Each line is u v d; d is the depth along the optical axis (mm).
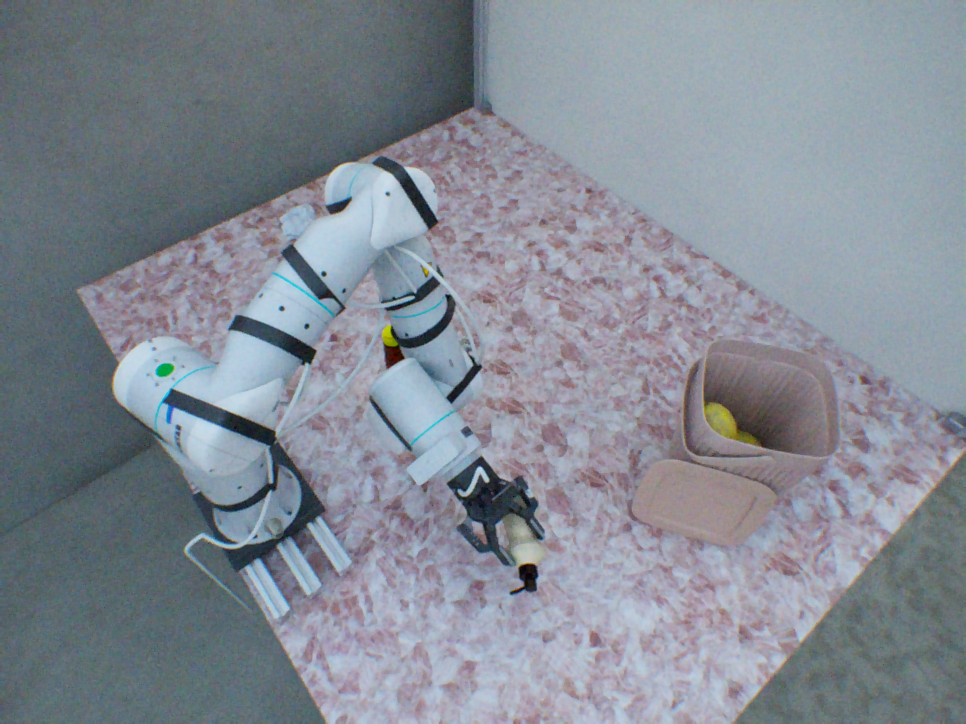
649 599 1066
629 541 1127
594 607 1059
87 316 1759
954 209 1068
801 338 1405
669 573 1092
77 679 1798
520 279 1523
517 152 1834
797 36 1124
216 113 1633
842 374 1344
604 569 1097
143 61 1442
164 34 1435
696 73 1324
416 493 1187
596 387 1330
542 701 975
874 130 1103
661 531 1138
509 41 1732
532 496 1005
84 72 1379
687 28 1286
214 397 773
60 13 1284
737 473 975
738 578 1086
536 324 1437
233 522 1058
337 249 820
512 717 962
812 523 1144
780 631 1033
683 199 1531
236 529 1076
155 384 785
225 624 1884
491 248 1590
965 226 1068
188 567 1989
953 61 962
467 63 2087
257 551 1086
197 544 2034
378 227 838
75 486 2135
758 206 1373
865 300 1287
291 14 1597
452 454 937
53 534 2059
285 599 1047
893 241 1178
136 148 1555
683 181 1502
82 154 1482
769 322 1434
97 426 2032
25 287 1593
